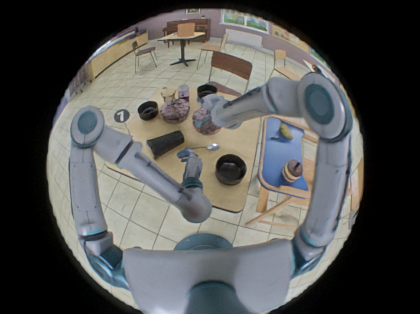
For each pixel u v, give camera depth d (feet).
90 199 0.722
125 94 7.147
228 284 0.533
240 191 2.156
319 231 0.572
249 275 0.556
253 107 0.951
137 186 4.722
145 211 4.355
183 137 2.357
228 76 7.872
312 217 0.637
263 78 8.094
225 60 4.132
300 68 10.770
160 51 10.645
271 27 7.713
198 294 0.384
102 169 4.966
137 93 7.096
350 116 0.347
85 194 0.703
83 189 0.700
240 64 3.933
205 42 11.925
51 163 4.999
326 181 0.535
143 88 7.306
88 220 0.667
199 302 0.289
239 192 2.149
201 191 1.459
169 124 2.712
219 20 9.293
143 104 2.707
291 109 0.670
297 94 0.587
